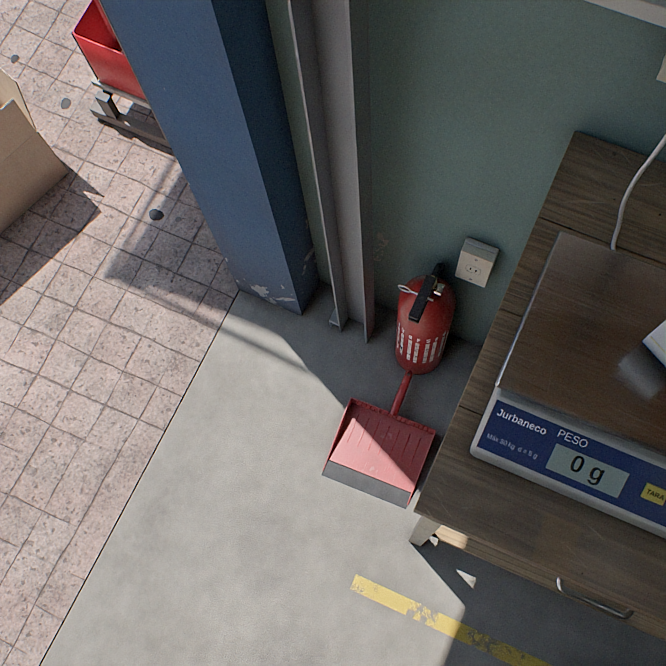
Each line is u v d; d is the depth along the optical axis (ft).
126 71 5.750
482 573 5.429
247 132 3.605
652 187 3.023
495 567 5.440
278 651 5.298
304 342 5.936
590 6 2.549
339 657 5.282
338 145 3.633
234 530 5.535
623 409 2.442
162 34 3.160
